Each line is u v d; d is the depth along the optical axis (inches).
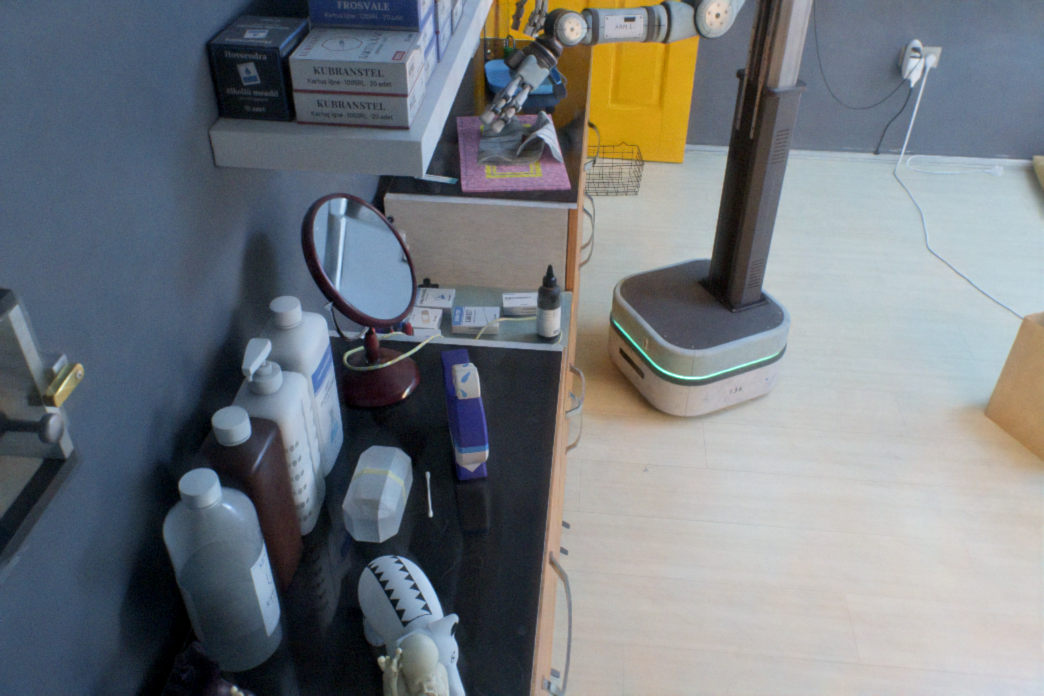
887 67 149.06
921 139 155.75
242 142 39.21
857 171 155.58
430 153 40.55
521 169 71.61
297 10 49.46
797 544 90.28
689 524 92.20
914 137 155.66
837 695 77.22
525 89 68.93
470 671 36.55
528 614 38.74
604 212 143.32
